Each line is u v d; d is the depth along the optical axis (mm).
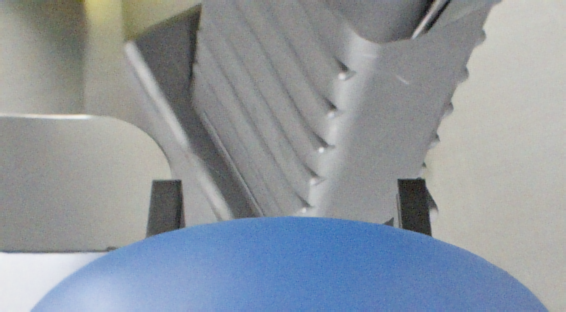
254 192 326
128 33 344
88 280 173
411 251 172
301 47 256
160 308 162
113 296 167
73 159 223
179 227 199
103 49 342
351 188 300
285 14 255
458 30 253
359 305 161
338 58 245
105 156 225
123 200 224
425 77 265
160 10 347
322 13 240
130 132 227
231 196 334
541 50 368
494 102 362
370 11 213
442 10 206
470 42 262
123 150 226
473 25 255
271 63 274
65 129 223
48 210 220
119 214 224
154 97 336
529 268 356
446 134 358
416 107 277
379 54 242
